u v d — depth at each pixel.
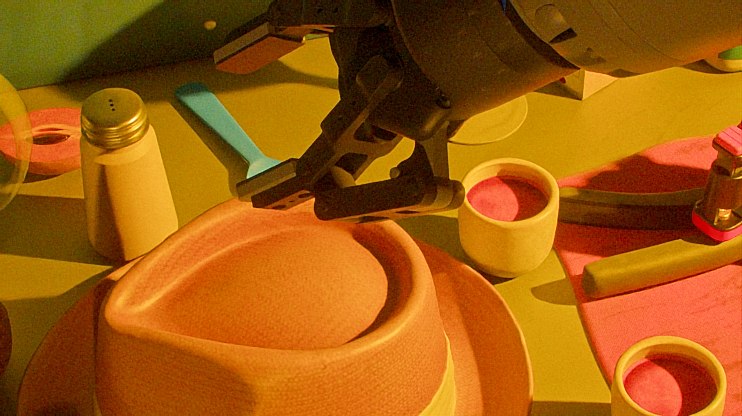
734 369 0.932
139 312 0.843
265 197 0.679
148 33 1.114
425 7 0.587
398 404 0.839
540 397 0.921
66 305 0.977
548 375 0.932
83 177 0.970
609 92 1.110
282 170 0.668
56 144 1.044
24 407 0.896
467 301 0.959
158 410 0.823
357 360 0.805
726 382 0.925
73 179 1.057
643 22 0.535
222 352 0.798
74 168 1.045
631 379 0.872
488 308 0.949
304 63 1.138
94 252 1.009
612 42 0.548
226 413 0.807
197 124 1.093
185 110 1.104
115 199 0.963
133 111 0.939
